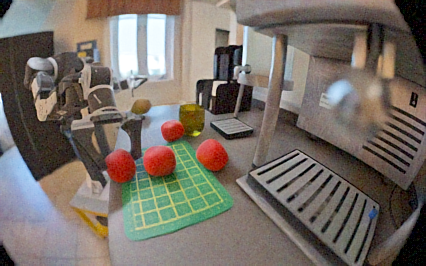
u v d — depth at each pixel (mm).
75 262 481
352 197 147
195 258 131
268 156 335
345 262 65
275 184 202
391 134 127
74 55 400
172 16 1397
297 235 136
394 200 119
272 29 162
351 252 72
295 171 227
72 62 398
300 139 421
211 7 1410
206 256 134
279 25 145
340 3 50
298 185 195
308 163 246
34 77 229
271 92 221
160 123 510
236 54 364
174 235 159
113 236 141
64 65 357
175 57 1691
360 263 53
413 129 76
